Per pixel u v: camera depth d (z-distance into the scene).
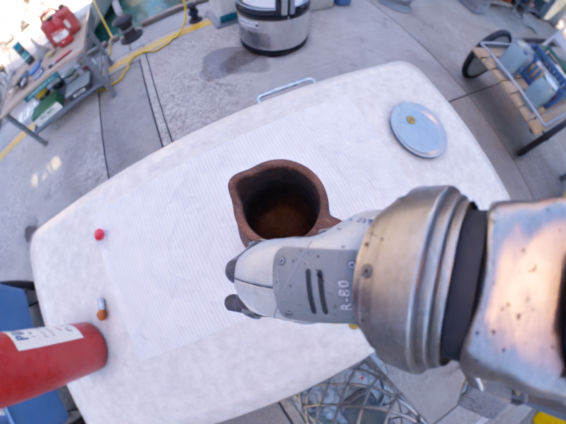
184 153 0.478
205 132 0.494
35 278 0.410
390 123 0.496
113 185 0.464
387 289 0.056
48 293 0.397
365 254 0.071
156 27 1.485
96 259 0.421
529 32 1.785
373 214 0.090
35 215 1.081
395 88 0.525
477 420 0.758
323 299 0.091
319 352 0.379
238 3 1.032
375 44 1.384
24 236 1.046
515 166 1.147
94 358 0.324
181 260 0.422
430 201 0.059
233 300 0.163
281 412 0.844
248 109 0.512
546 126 0.731
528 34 1.754
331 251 0.090
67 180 1.136
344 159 0.471
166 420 0.338
